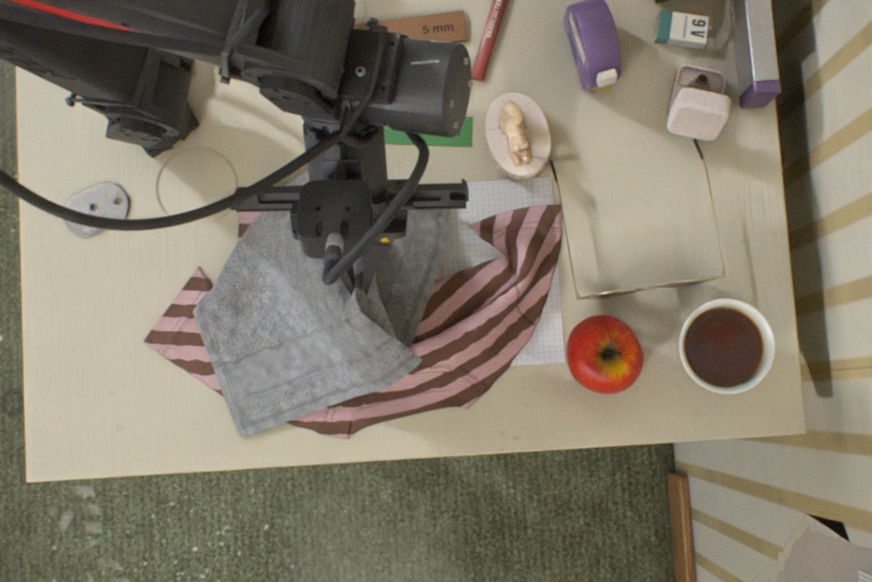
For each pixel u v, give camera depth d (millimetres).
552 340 977
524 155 944
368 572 1745
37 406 976
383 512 1754
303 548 1749
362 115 735
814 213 1019
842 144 937
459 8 1008
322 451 970
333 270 675
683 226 987
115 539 1753
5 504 1760
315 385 965
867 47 869
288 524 1753
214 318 966
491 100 999
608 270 984
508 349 974
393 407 972
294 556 1748
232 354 971
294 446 971
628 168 992
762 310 979
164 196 993
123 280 986
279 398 968
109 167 996
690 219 987
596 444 969
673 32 987
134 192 994
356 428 971
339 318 872
